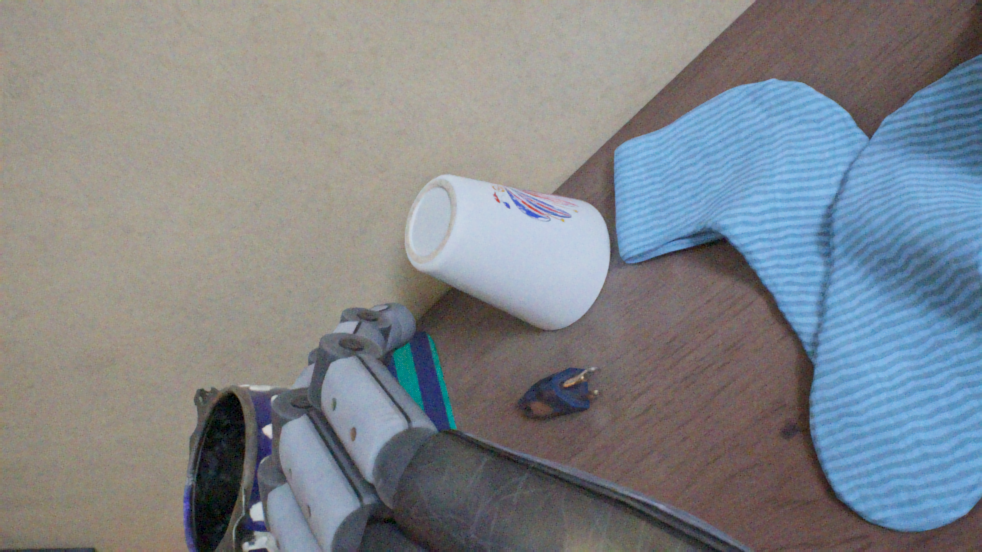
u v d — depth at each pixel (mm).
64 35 297
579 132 414
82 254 406
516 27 344
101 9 291
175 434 612
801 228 298
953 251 230
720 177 336
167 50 313
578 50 364
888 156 276
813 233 296
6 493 633
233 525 375
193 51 316
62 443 581
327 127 369
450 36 340
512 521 86
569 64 370
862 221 269
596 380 381
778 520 286
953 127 264
